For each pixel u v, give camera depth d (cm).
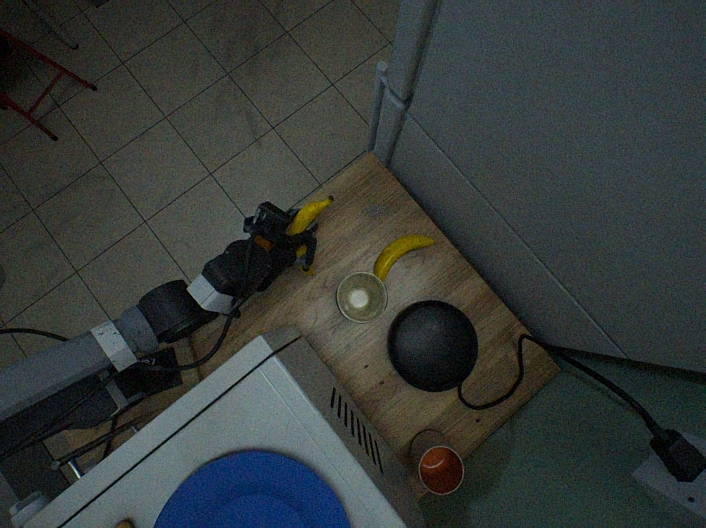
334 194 70.3
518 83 33.7
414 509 45.5
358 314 59.4
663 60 23.0
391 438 63.6
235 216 162.8
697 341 36.7
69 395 43.4
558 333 62.2
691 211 28.1
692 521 30.0
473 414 64.4
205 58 174.6
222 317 66.4
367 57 175.8
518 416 63.2
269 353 39.6
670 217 30.0
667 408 43.4
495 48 33.2
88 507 36.9
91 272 158.2
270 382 39.0
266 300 67.0
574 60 27.8
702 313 33.8
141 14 177.9
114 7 178.3
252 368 39.4
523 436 57.6
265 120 170.1
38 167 165.2
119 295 156.8
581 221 39.1
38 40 175.1
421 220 69.7
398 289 67.6
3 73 172.2
